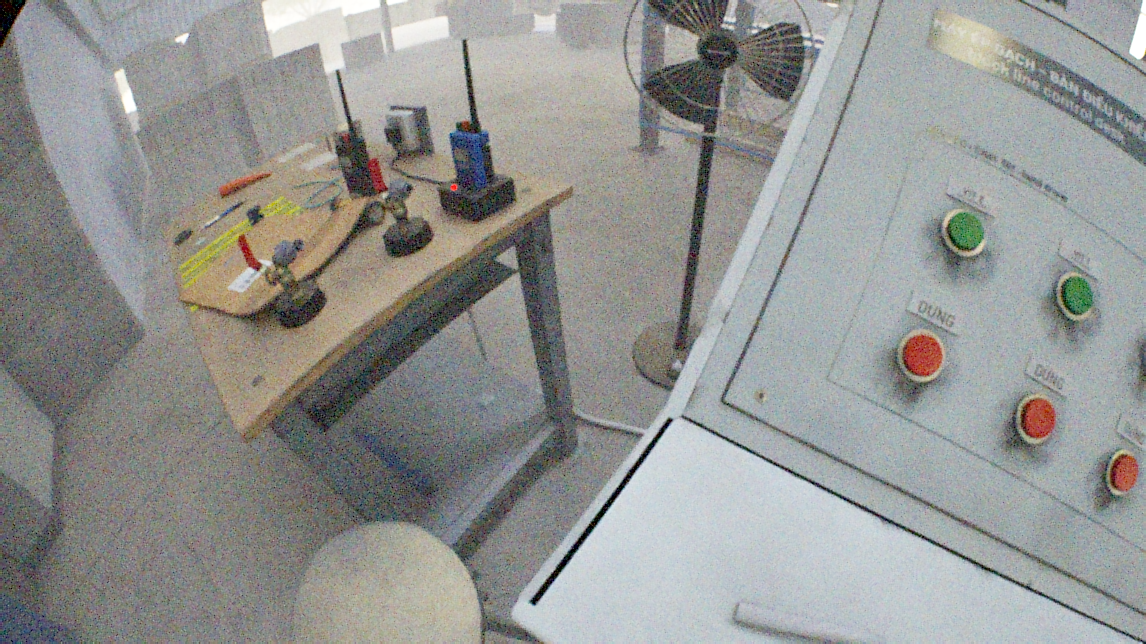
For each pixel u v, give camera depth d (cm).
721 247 200.1
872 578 19.4
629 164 262.7
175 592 76.3
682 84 83.6
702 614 18.5
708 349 25.8
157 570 78.4
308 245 55.3
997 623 16.8
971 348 20.3
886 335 22.2
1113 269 16.4
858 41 22.4
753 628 18.0
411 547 47.4
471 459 102.0
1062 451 17.8
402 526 49.1
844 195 23.1
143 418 116.2
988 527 19.4
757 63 76.9
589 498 116.4
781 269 24.2
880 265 22.3
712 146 96.5
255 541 95.2
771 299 24.5
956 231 19.9
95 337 117.9
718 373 25.5
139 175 343.6
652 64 231.6
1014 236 19.2
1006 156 19.2
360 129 77.9
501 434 107.3
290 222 61.4
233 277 50.3
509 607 95.1
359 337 44.7
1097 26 312.2
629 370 147.4
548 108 355.5
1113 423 16.4
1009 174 19.2
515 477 101.6
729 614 18.5
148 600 70.5
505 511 112.3
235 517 98.7
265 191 75.1
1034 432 18.0
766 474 23.6
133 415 116.2
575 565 19.9
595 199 227.9
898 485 21.6
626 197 230.4
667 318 165.2
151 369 135.3
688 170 260.0
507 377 120.2
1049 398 18.3
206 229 65.4
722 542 20.9
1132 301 15.8
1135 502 15.2
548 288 80.2
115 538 78.8
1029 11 17.0
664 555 20.4
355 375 57.3
